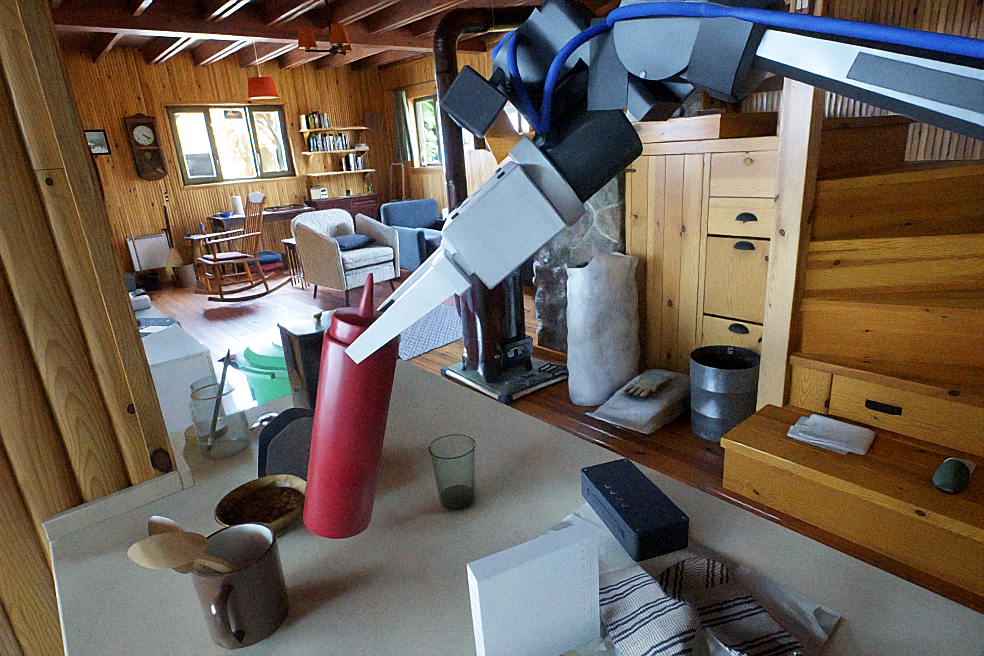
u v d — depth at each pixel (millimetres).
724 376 2468
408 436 955
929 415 2023
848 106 3080
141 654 560
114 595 641
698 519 700
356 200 8231
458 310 3573
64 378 734
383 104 8650
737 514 704
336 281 5257
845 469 1928
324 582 639
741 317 2707
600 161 359
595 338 2880
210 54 6406
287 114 7744
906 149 2932
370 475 436
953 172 2393
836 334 2271
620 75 338
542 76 361
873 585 582
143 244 6874
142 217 6894
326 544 702
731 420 2534
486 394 3259
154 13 4578
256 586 546
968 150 2748
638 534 623
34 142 671
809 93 2015
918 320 2136
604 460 843
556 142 354
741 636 528
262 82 6163
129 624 599
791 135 2095
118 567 686
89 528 766
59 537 748
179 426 2944
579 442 898
